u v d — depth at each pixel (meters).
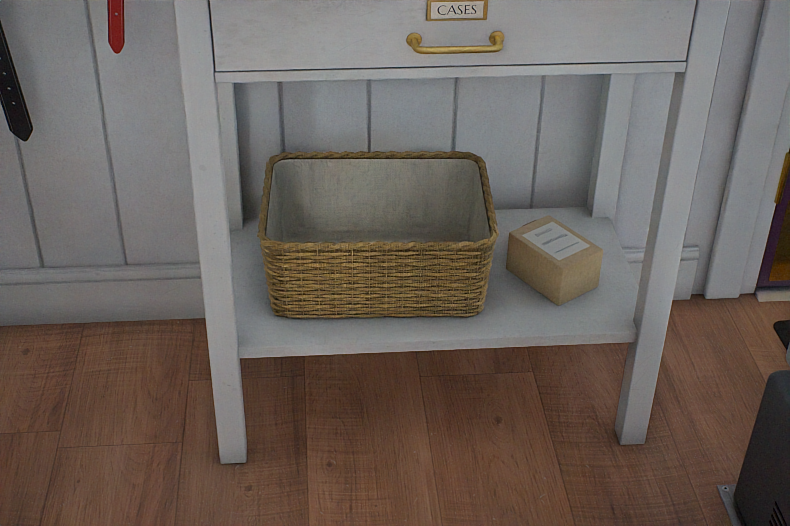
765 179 1.968
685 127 1.475
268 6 1.338
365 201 1.848
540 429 1.827
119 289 1.997
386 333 1.670
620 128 1.833
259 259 1.817
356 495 1.707
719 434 1.824
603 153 1.858
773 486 1.550
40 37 1.736
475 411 1.859
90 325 2.026
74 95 1.795
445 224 1.874
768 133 1.915
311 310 1.685
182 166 1.884
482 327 1.684
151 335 2.006
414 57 1.390
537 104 1.870
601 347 1.996
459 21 1.368
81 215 1.922
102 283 1.987
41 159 1.855
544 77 1.845
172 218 1.940
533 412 1.859
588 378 1.929
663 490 1.724
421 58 1.392
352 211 1.857
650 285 1.620
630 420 1.770
